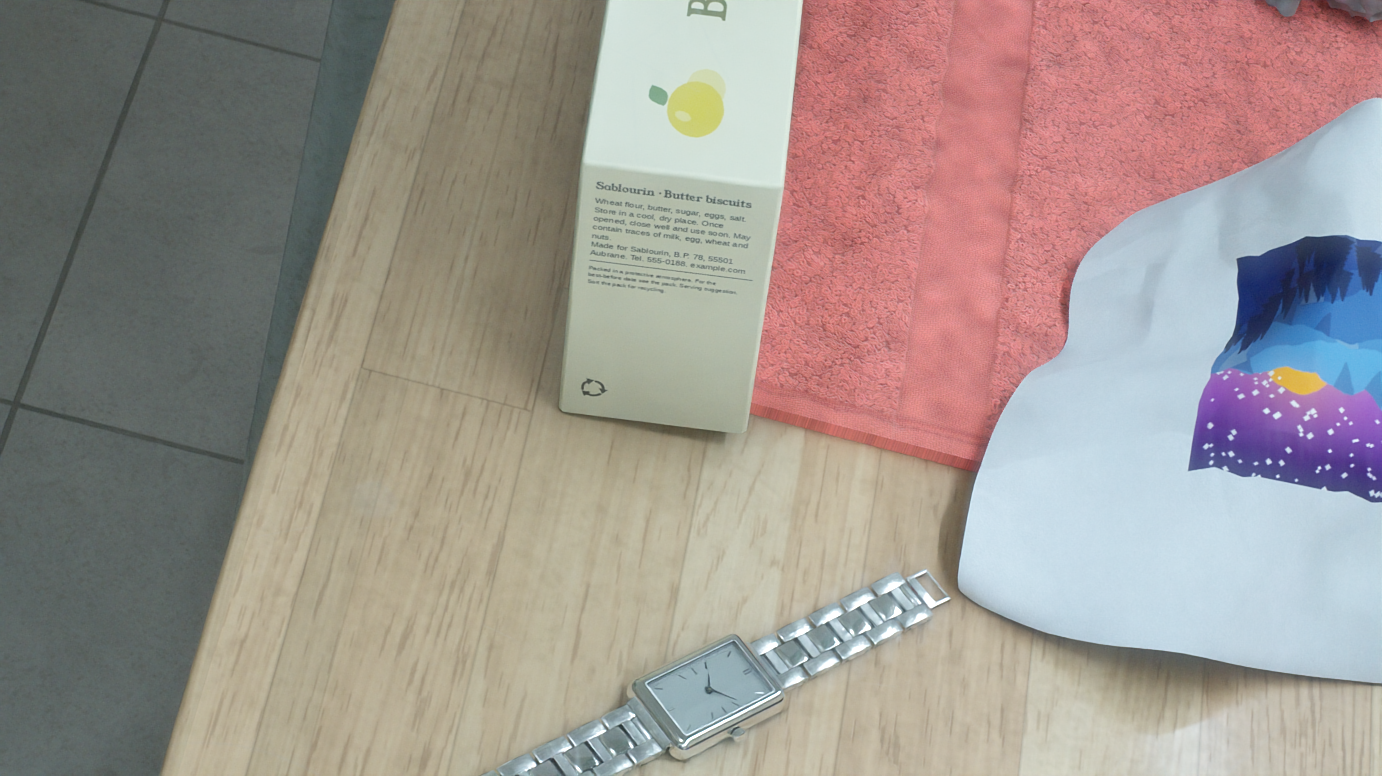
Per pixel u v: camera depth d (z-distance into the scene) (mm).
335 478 807
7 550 1895
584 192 777
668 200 777
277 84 2168
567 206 879
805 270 876
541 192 880
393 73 896
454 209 870
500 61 907
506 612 792
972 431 853
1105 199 916
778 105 787
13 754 1812
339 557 792
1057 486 830
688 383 821
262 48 2186
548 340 848
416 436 820
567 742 769
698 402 826
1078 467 831
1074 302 882
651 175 771
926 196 903
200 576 1912
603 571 806
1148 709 814
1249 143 943
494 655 784
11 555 1894
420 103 891
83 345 2000
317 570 788
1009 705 806
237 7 2204
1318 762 814
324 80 1445
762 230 781
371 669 774
